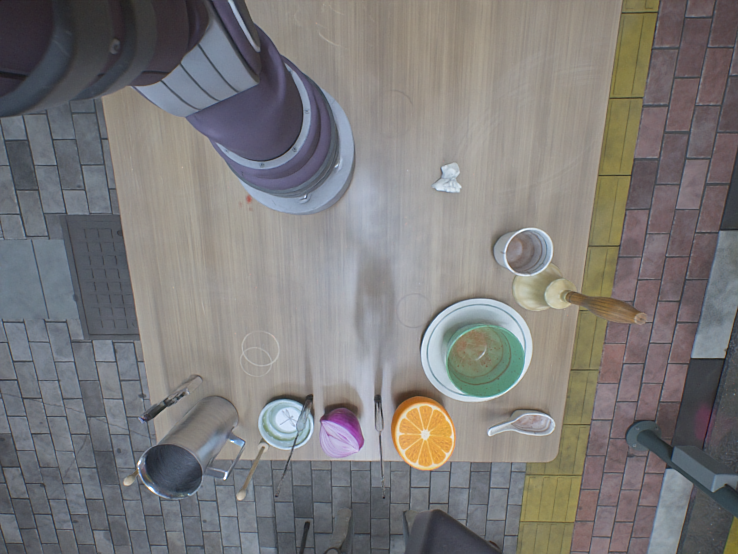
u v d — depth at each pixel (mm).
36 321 1246
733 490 969
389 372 447
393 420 406
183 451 424
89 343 1262
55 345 1265
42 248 1183
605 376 1247
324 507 1404
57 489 1409
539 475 1351
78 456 1372
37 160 1118
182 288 427
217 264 419
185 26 94
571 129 377
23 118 1093
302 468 1364
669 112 1049
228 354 446
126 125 386
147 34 70
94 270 1201
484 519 1400
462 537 72
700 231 1128
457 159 387
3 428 1349
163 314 435
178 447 421
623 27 999
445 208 399
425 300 424
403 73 368
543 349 435
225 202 402
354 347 440
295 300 428
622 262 1154
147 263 421
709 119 1050
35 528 1462
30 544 1479
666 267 1155
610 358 1232
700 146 1067
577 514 1387
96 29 52
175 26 88
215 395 460
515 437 465
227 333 439
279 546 1454
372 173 392
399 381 450
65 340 1260
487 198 395
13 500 1429
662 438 1303
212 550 1465
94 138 1099
